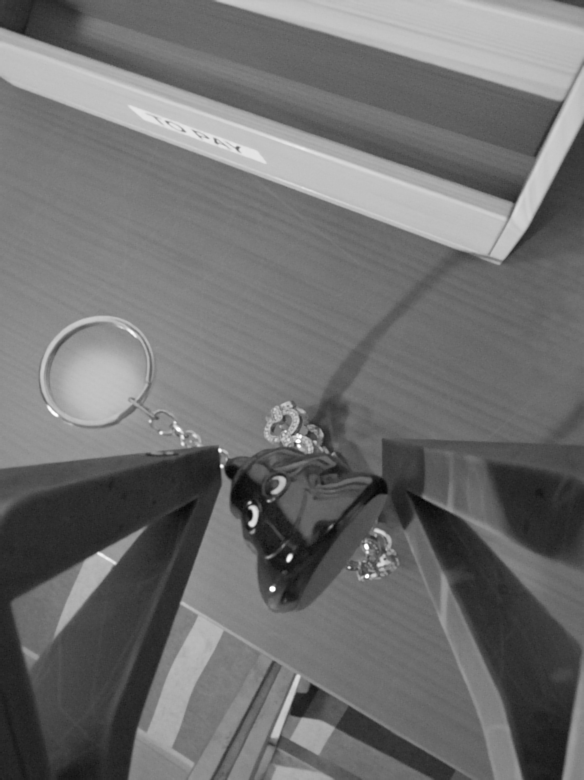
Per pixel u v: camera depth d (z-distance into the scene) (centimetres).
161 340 25.3
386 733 104.6
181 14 20.3
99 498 6.4
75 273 26.4
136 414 25.9
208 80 23.2
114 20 23.7
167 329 25.2
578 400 20.6
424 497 9.1
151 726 118.5
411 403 22.3
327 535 9.3
